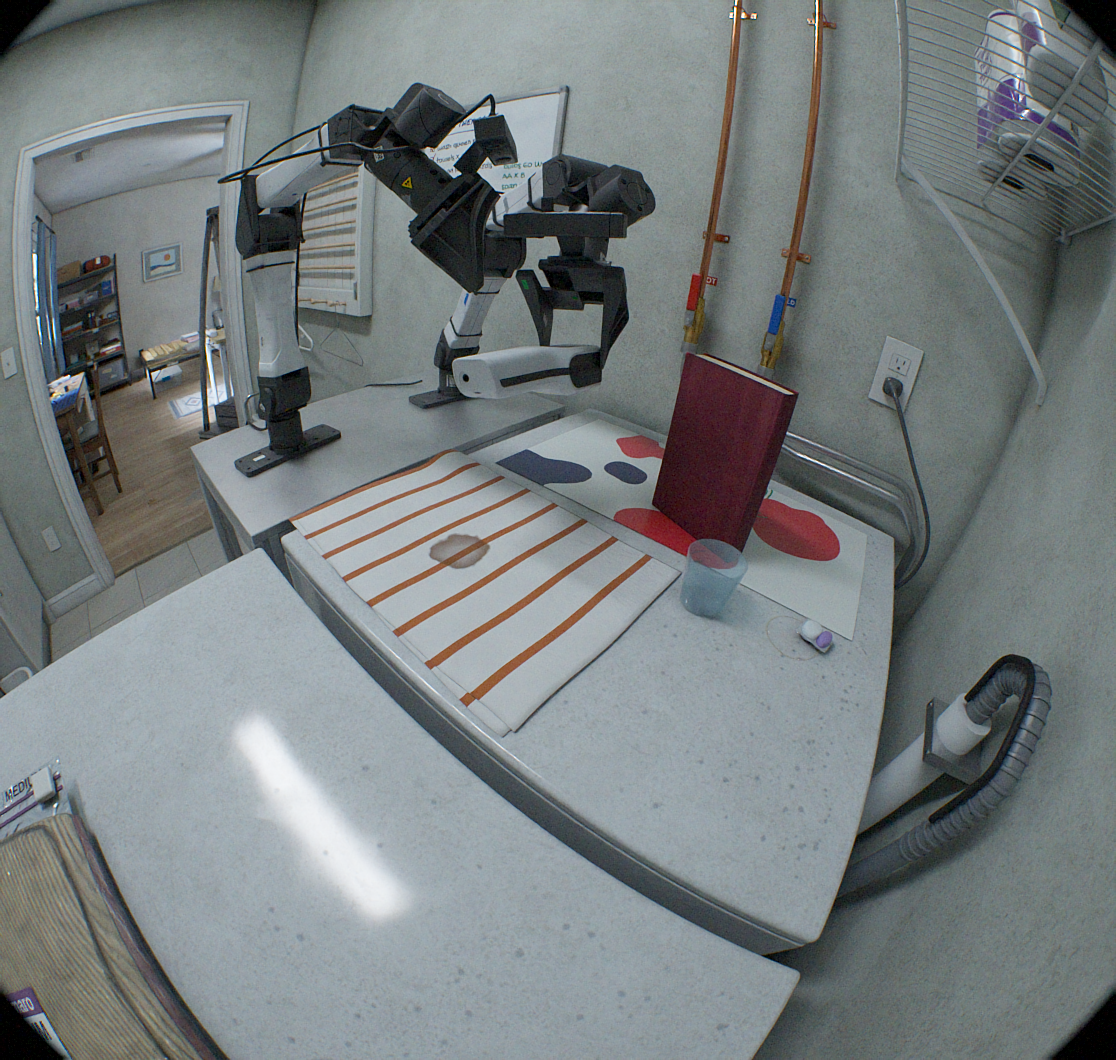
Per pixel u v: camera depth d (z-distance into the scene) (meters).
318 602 0.470
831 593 0.507
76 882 0.092
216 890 0.169
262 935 0.156
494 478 0.649
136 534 1.779
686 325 0.725
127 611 1.369
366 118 0.323
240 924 0.156
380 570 0.459
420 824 0.255
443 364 0.897
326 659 0.358
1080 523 0.234
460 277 0.426
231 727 0.279
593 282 0.456
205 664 0.320
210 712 0.284
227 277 1.433
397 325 1.306
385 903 0.202
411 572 0.464
